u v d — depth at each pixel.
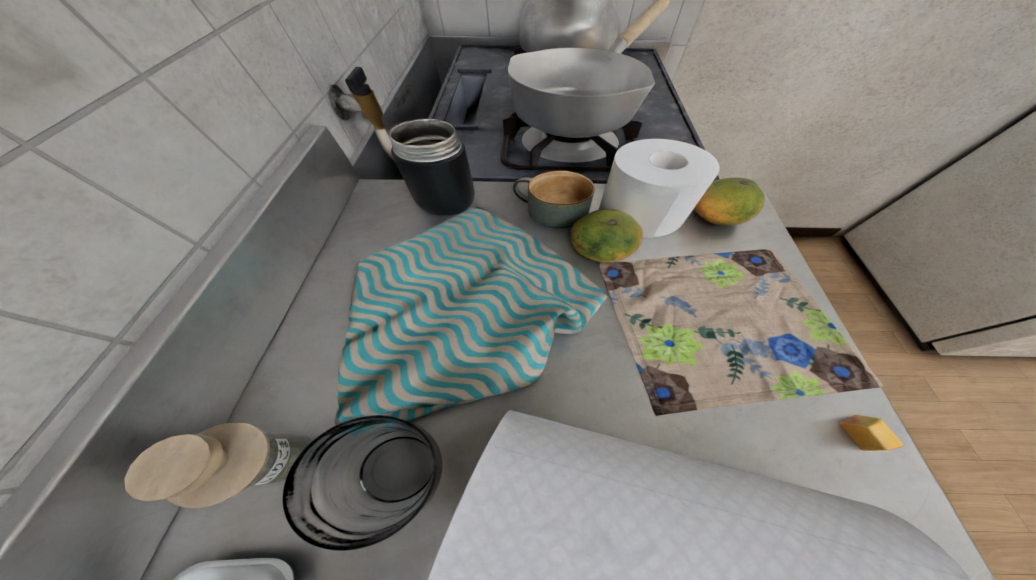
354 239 0.421
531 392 0.309
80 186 0.204
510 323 0.324
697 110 0.995
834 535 0.163
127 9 0.224
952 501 0.953
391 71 0.623
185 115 0.263
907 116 1.003
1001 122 1.017
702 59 0.862
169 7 0.250
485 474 0.169
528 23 0.630
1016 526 0.920
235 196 0.309
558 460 0.180
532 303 0.328
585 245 0.370
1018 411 1.107
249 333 0.308
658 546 0.151
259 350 0.320
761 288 0.383
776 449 0.283
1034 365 1.205
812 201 1.363
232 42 0.301
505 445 0.185
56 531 0.186
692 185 0.346
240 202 0.315
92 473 0.201
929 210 1.206
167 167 0.252
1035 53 0.837
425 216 0.448
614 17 0.626
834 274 1.444
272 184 0.341
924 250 1.217
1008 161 1.007
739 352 0.335
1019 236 0.979
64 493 0.189
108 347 0.220
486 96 0.660
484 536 0.153
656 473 0.183
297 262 0.368
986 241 1.050
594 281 0.387
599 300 0.362
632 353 0.333
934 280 1.184
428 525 0.249
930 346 1.211
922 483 0.270
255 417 0.293
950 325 1.134
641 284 0.384
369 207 0.457
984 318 1.049
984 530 0.913
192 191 0.271
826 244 1.551
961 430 1.068
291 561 0.236
